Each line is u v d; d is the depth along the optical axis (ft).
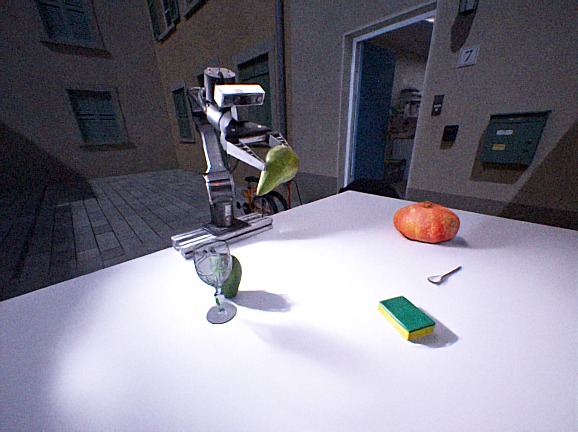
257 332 1.436
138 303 1.723
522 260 2.073
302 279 1.920
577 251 2.183
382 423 0.981
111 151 23.543
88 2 20.075
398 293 1.722
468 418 0.990
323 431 0.962
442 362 1.220
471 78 6.741
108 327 1.521
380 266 2.057
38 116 19.910
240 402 1.074
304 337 1.389
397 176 16.988
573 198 5.948
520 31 5.878
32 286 6.805
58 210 13.688
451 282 1.821
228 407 1.056
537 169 6.262
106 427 1.007
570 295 1.651
